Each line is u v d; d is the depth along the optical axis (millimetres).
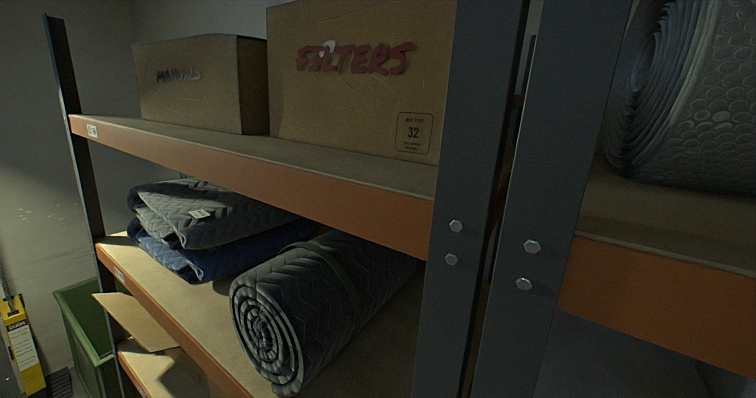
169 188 856
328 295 451
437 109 327
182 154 427
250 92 534
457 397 227
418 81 336
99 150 1806
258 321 443
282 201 310
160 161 478
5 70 1444
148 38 1753
